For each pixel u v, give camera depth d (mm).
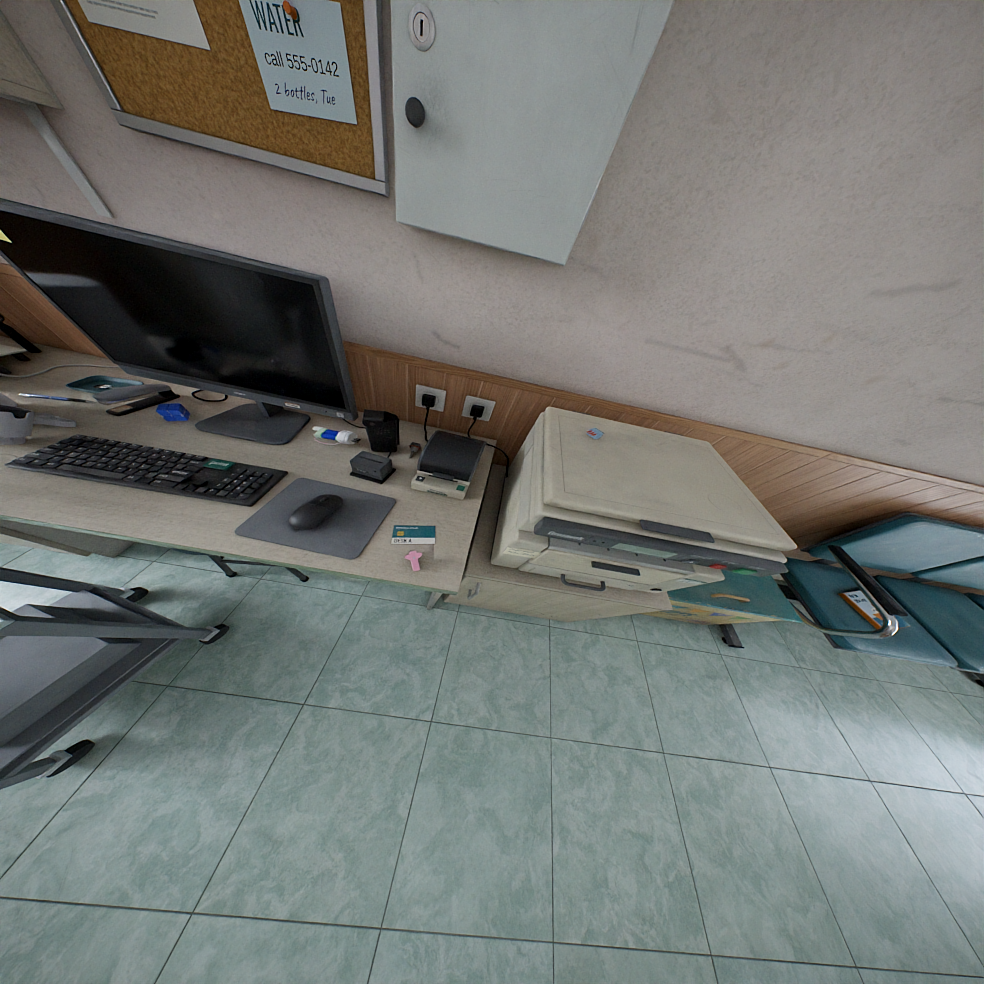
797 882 743
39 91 372
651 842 745
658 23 253
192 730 734
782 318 498
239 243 510
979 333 478
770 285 460
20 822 592
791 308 483
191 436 626
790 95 314
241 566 1061
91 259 410
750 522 453
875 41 282
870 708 1128
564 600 742
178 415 643
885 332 495
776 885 732
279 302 428
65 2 318
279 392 595
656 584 606
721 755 916
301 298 418
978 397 571
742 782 875
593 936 624
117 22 324
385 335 627
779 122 329
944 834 877
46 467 488
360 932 575
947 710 1186
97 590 773
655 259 451
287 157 397
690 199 391
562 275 486
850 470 781
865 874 778
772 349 544
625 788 813
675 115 334
